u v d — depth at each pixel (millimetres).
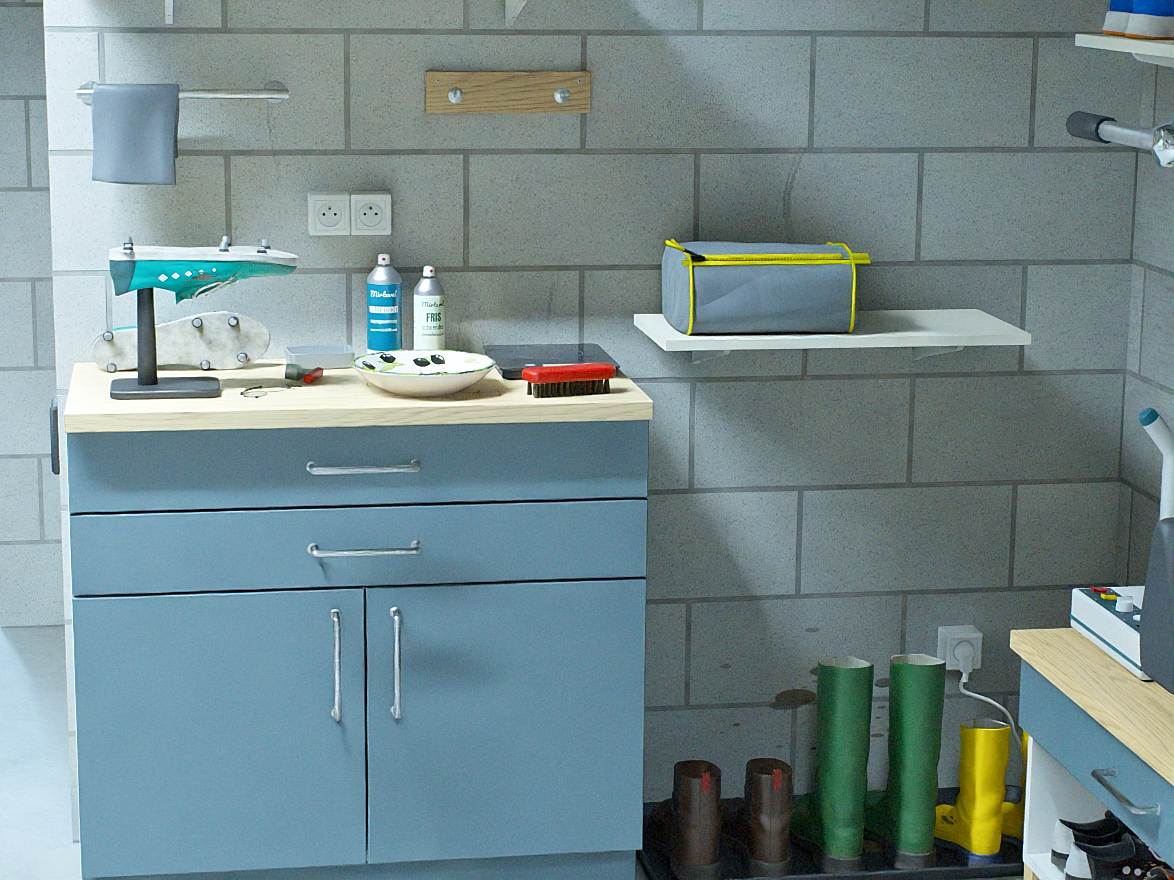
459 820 3922
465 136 4131
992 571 4456
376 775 3883
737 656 4405
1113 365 4415
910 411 4367
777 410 4324
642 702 3935
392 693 3860
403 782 3893
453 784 3908
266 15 4035
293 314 4143
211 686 3808
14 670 5256
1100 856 3908
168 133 3969
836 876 4089
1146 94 4300
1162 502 3887
